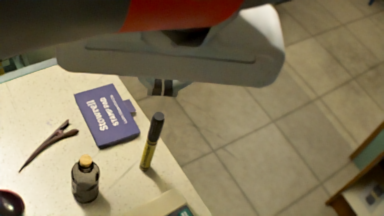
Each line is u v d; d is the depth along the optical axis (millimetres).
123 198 552
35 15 98
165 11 108
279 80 1917
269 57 276
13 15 96
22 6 93
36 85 678
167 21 116
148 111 1792
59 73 694
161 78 340
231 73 314
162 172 576
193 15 112
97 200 550
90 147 603
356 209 1319
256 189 1546
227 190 1548
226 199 1524
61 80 684
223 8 109
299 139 1693
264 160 1629
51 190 560
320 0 2403
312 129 1727
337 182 1548
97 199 551
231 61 301
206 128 1734
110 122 612
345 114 1783
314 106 1813
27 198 552
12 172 577
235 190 1547
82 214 538
